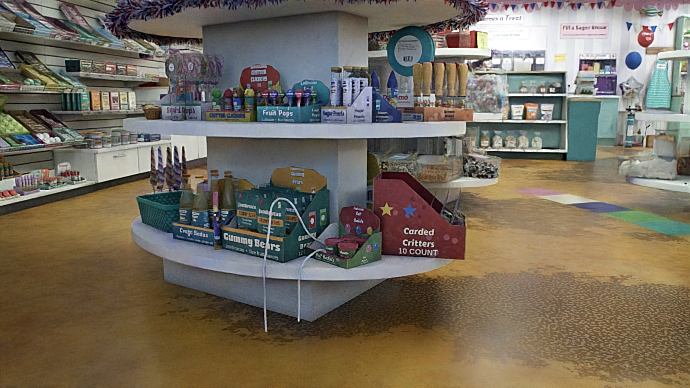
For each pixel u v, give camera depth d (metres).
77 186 4.079
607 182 4.887
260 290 1.865
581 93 6.662
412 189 1.883
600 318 1.777
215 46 2.120
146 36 2.421
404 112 1.879
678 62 8.792
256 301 1.883
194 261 1.749
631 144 8.839
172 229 2.039
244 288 1.907
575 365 1.456
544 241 2.783
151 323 1.738
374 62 3.899
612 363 1.465
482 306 1.890
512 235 2.912
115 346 1.569
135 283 2.125
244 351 1.545
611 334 1.651
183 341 1.607
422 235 1.713
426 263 1.698
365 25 1.944
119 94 4.756
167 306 1.886
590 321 1.753
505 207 3.699
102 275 2.222
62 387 1.336
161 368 1.441
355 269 1.616
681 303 1.904
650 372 1.411
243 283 1.906
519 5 9.308
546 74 7.007
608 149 8.489
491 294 2.009
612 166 6.154
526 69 7.061
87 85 4.742
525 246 2.686
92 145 4.304
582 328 1.698
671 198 4.056
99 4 4.837
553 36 9.304
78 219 3.298
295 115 1.634
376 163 2.058
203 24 2.103
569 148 6.750
